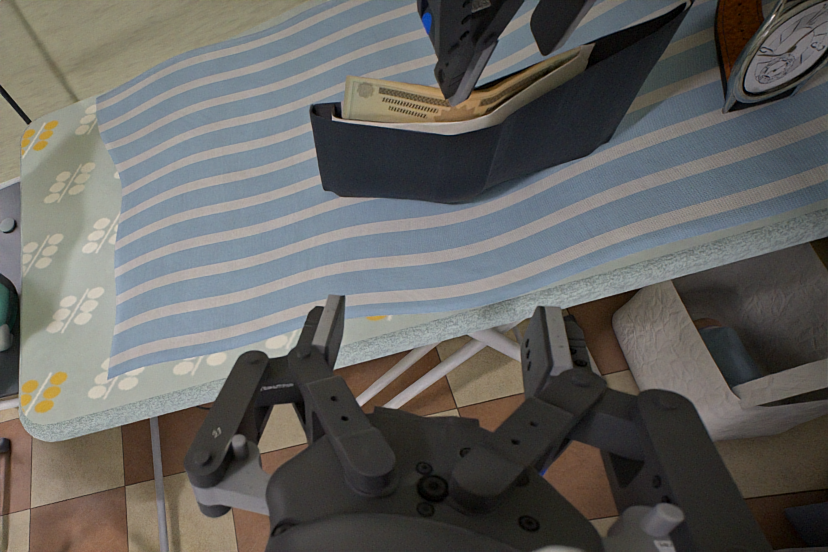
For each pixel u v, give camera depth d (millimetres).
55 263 437
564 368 154
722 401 874
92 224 441
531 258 318
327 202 379
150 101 473
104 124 479
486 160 293
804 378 777
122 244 422
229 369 353
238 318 365
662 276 305
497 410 1138
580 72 281
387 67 406
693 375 918
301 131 409
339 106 309
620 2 364
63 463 1415
